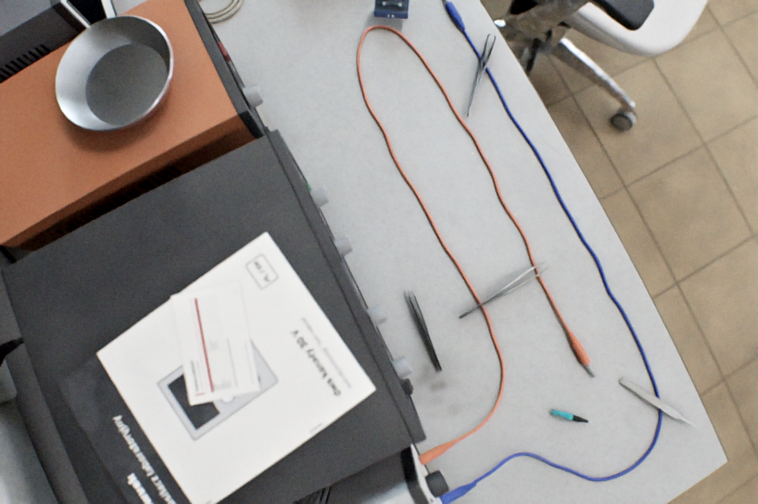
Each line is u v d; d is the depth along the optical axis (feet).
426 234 1.693
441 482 1.293
